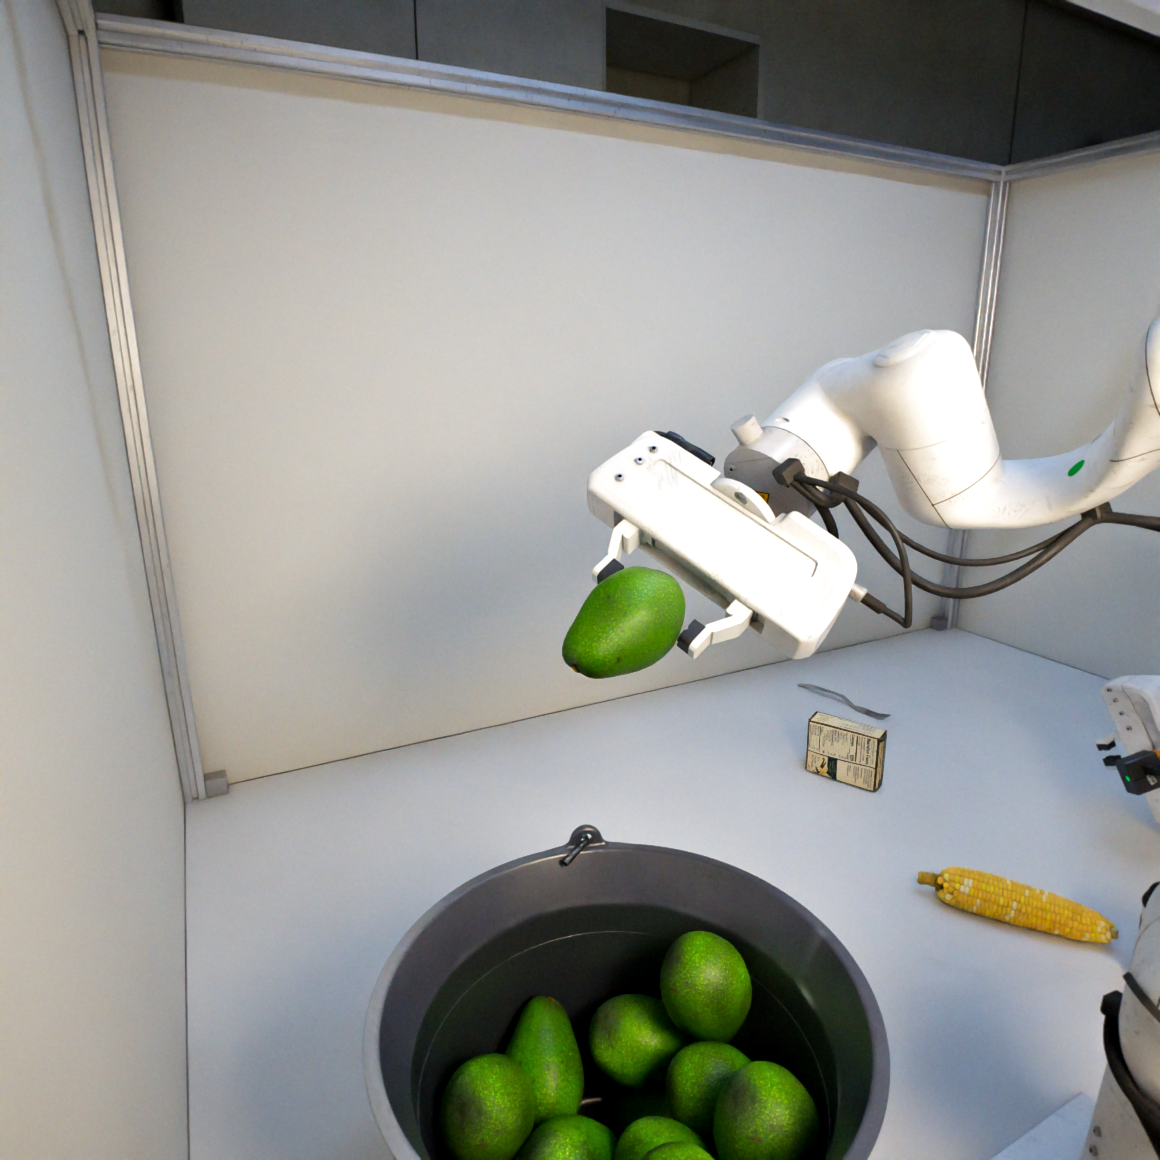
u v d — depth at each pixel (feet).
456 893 1.834
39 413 1.446
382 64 3.209
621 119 3.792
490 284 3.728
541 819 3.431
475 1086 1.578
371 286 3.482
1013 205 5.059
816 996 1.649
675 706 4.565
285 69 3.093
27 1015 0.874
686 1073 1.650
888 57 7.515
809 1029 1.658
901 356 1.613
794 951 1.742
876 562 5.450
